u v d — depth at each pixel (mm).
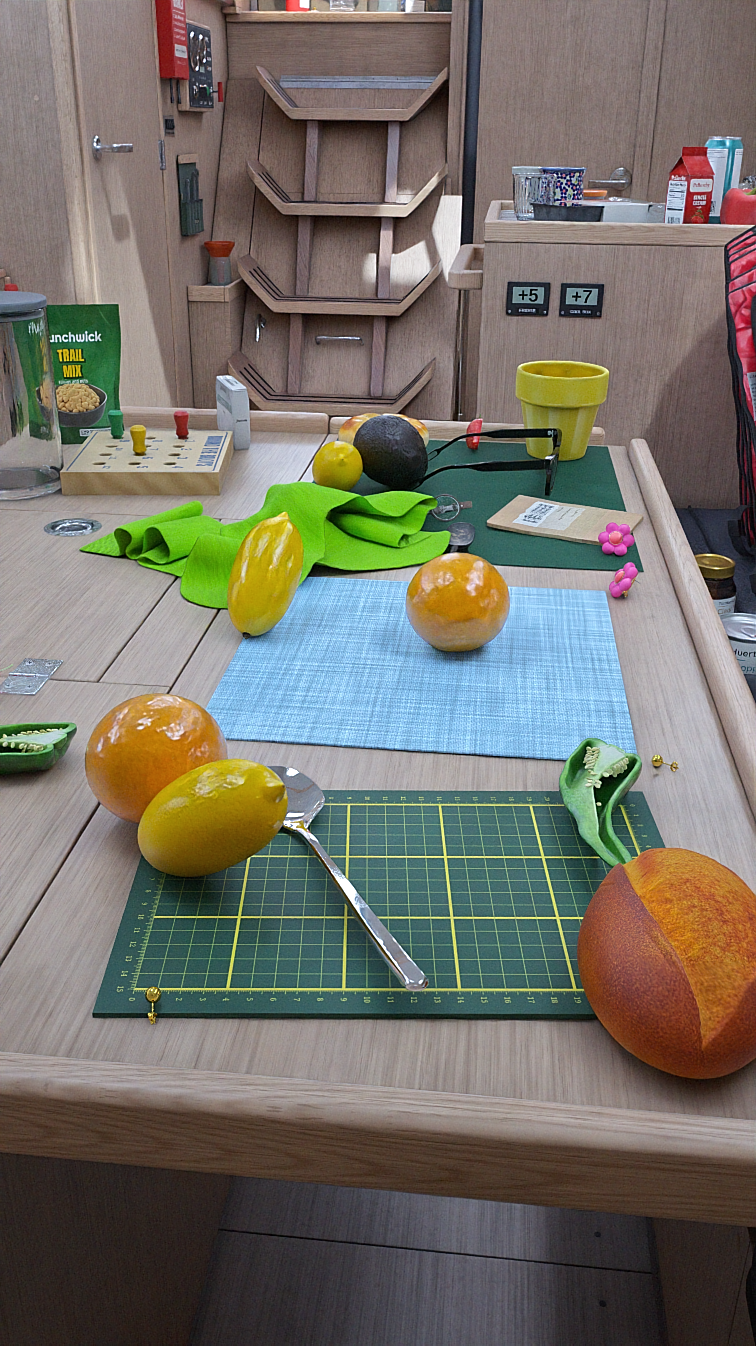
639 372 1986
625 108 3592
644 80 3546
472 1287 1161
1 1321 641
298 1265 1181
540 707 741
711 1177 406
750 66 3507
